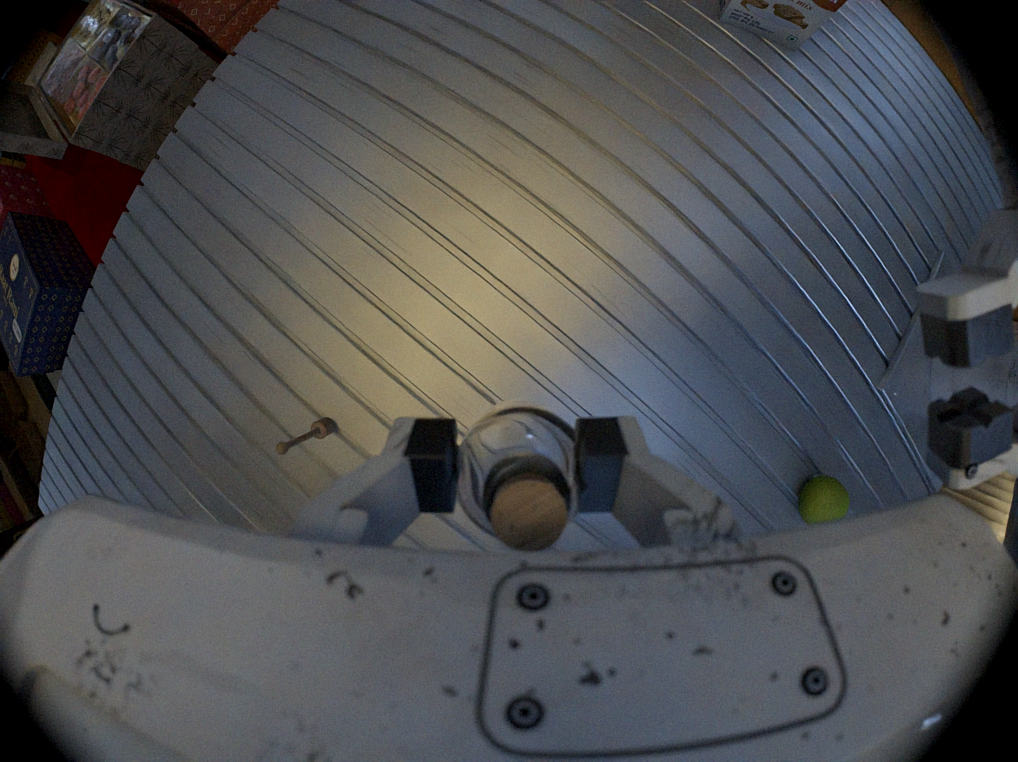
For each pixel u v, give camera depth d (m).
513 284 0.432
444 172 0.422
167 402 0.471
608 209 0.429
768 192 0.402
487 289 0.434
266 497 0.481
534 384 0.442
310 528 0.068
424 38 0.409
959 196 0.366
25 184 0.580
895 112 0.364
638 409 0.439
